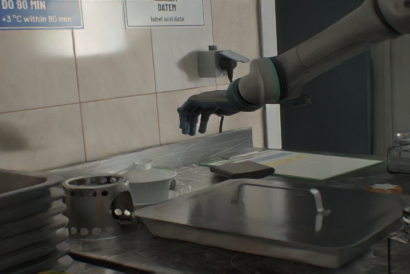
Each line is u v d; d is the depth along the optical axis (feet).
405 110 8.424
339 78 8.728
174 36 4.707
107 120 4.248
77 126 4.053
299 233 2.492
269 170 4.061
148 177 3.291
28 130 3.767
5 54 3.611
